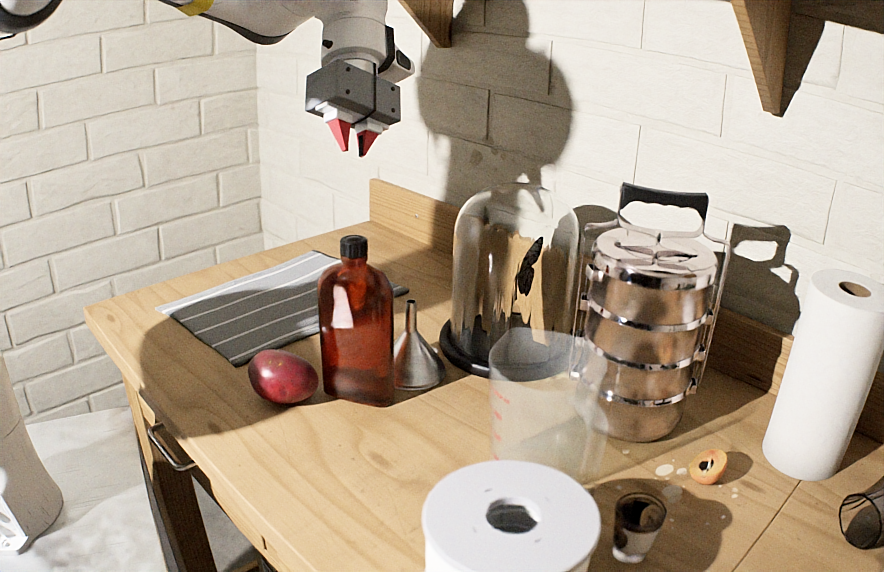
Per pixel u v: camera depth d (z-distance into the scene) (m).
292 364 0.826
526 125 1.121
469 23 1.141
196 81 1.572
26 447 0.703
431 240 1.340
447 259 1.291
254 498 0.694
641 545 0.612
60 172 1.395
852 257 0.791
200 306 1.072
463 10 1.141
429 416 0.850
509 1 1.067
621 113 0.990
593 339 0.787
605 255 0.744
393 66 0.890
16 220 1.344
